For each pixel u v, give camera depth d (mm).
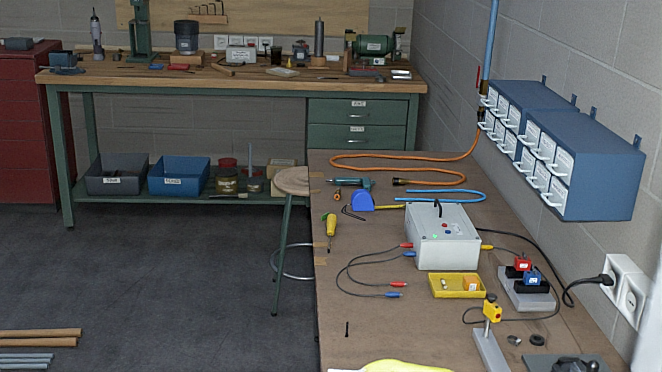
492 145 2395
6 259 3371
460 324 1500
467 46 2751
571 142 1408
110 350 2717
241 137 4232
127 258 3431
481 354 1387
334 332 1451
